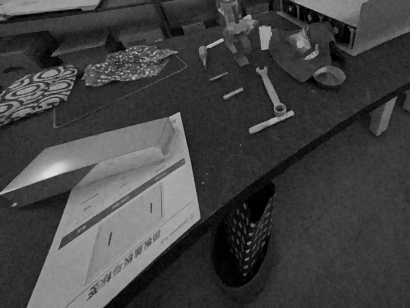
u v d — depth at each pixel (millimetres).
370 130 1351
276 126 553
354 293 869
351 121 586
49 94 733
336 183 1134
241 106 625
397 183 1135
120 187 470
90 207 451
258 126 539
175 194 442
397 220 1020
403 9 876
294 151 492
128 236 403
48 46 2169
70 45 2086
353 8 949
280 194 1106
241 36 707
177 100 673
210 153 506
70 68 849
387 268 914
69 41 2166
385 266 917
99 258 390
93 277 375
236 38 739
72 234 423
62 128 632
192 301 887
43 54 2061
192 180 459
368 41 855
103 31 2342
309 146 516
